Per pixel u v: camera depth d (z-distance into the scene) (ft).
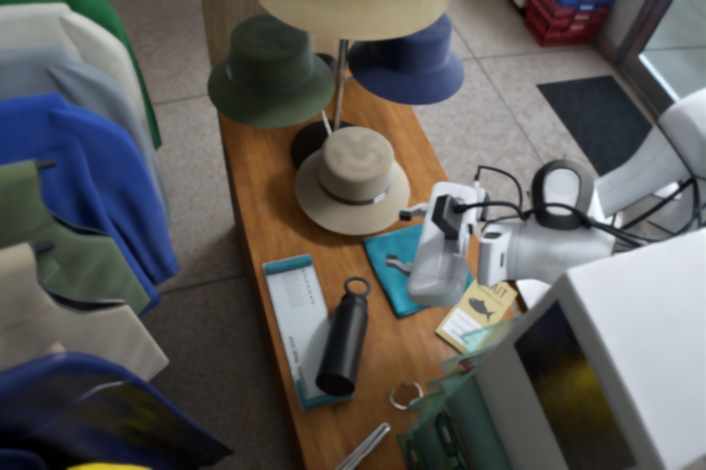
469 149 8.034
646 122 8.888
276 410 5.697
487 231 2.368
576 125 8.597
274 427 5.597
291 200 4.237
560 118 8.641
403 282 3.928
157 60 8.438
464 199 2.639
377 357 3.619
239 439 5.487
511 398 1.860
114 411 2.034
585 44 9.949
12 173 1.824
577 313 1.386
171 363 5.841
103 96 2.670
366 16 2.904
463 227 2.511
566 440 1.535
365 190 3.770
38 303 1.850
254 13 4.254
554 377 1.543
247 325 6.187
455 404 2.422
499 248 2.282
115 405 2.012
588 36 9.759
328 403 3.365
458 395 2.362
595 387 1.351
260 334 6.145
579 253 2.243
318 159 4.117
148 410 2.278
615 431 1.294
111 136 2.511
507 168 7.913
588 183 2.312
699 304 1.397
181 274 6.442
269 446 5.483
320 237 4.082
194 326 6.106
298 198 4.040
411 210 2.725
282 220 4.128
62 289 2.421
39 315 1.889
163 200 3.747
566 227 2.286
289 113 3.455
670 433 1.189
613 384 1.285
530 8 9.630
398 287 3.896
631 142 8.552
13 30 2.334
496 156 8.019
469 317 3.823
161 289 6.306
